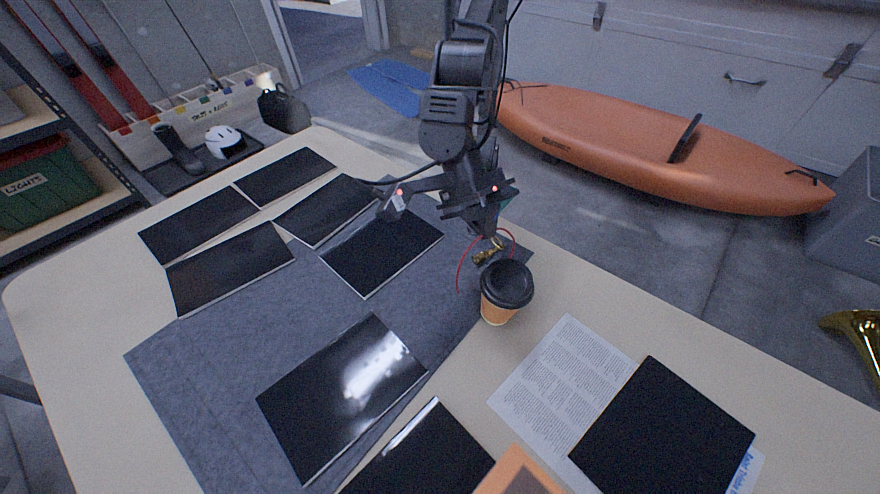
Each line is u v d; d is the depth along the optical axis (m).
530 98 2.020
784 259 1.547
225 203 0.769
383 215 0.416
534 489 0.274
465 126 0.382
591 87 2.447
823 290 1.436
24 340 0.565
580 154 1.773
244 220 0.733
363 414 0.467
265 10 2.378
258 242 0.685
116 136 1.950
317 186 0.809
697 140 1.750
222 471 0.433
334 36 3.616
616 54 2.222
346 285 0.616
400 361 0.515
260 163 0.876
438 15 2.960
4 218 1.572
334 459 0.436
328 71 3.031
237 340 0.551
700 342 0.532
